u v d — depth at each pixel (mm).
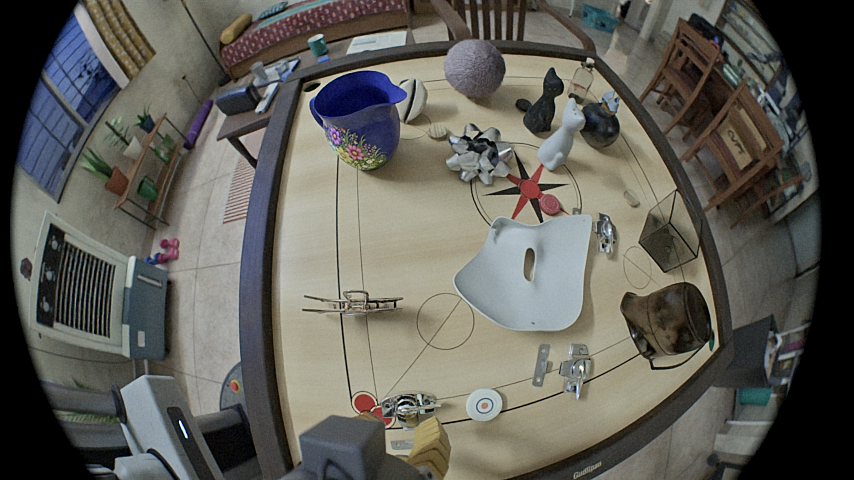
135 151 869
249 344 252
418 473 89
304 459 69
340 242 318
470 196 329
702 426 394
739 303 617
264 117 821
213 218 1166
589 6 1851
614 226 282
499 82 344
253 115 841
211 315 941
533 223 308
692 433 409
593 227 286
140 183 992
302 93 462
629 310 233
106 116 606
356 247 313
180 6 951
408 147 369
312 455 70
